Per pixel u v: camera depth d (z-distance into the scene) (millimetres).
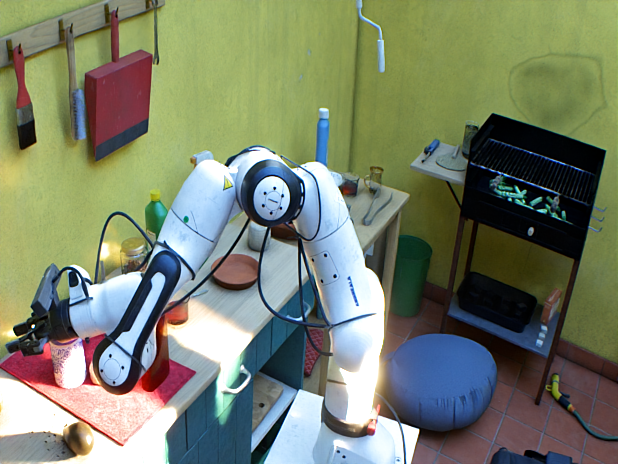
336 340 1262
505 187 2723
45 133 1690
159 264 1200
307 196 1185
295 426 1636
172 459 1689
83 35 1678
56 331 1354
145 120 1929
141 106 1882
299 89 2723
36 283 1845
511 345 3128
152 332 1327
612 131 2415
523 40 2511
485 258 3123
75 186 1846
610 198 2548
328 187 1187
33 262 1810
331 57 2877
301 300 1280
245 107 2427
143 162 2054
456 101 2859
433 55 2828
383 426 1494
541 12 2400
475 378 2589
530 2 2412
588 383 2888
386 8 2870
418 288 3246
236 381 1851
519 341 2758
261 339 1901
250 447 2080
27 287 1821
